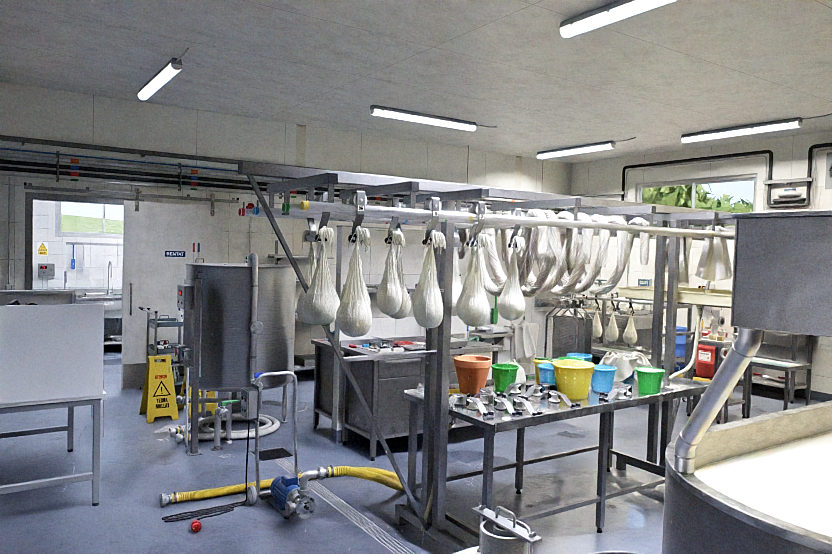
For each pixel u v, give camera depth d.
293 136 8.685
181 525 4.008
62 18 4.843
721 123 7.851
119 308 10.107
